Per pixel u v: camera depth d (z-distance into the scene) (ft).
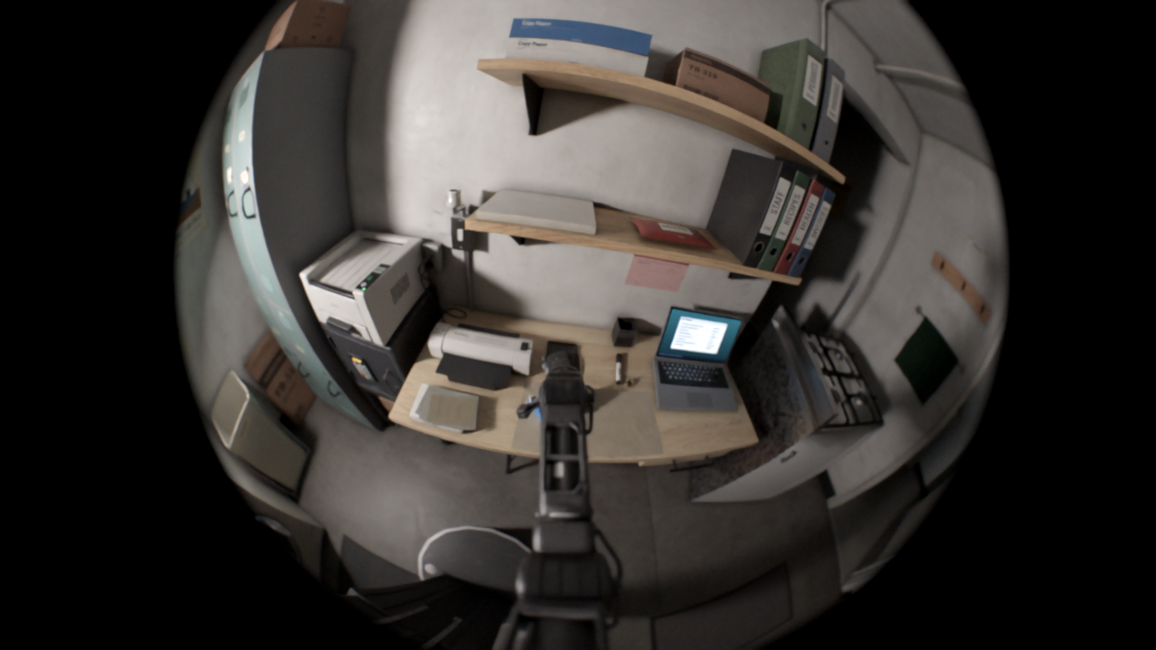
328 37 0.769
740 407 2.543
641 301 3.232
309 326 1.747
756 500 2.967
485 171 2.341
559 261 2.906
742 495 2.789
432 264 2.676
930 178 1.469
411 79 1.712
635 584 1.720
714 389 2.714
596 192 2.503
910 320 2.148
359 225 2.525
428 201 2.459
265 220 0.968
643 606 1.289
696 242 2.082
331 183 1.894
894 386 2.150
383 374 2.270
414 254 2.458
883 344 2.767
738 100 1.418
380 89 1.686
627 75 1.278
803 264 2.024
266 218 0.978
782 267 2.037
